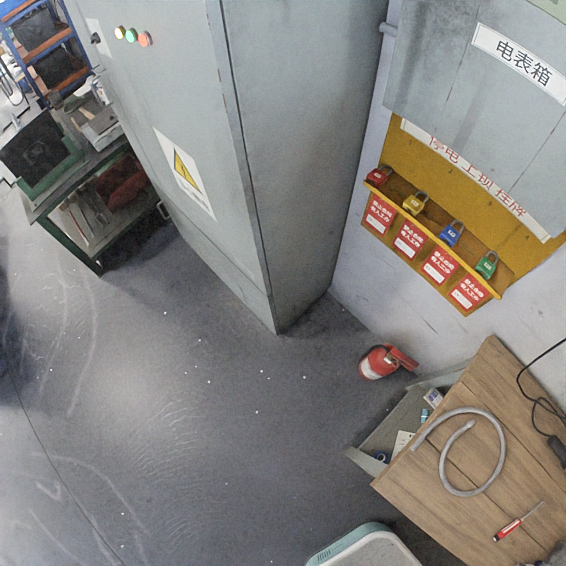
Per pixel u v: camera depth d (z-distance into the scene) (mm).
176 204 1177
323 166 697
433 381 1187
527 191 358
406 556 990
